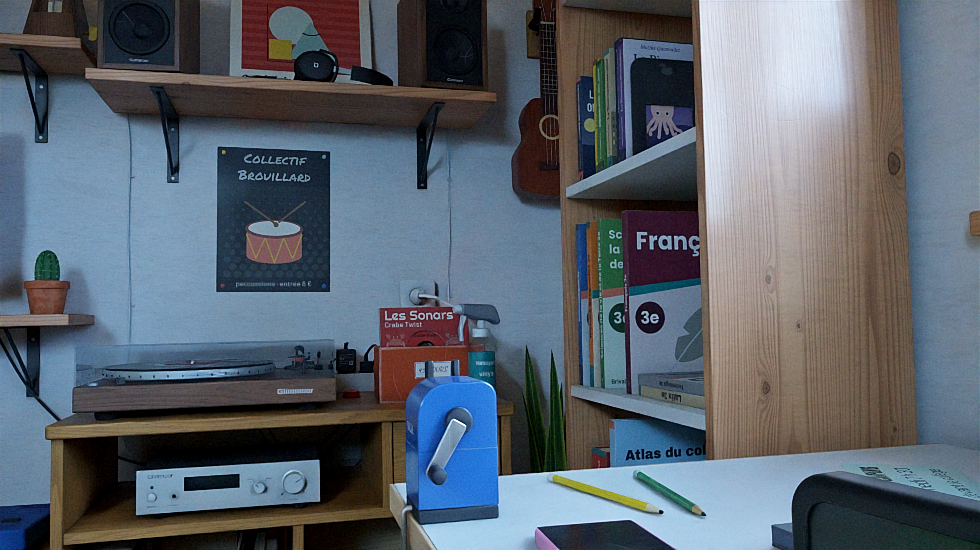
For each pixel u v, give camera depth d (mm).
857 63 946
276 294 1754
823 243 918
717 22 898
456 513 596
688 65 1176
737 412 876
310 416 1313
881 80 953
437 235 1859
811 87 926
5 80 1635
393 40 1857
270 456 1409
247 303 1737
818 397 905
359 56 1787
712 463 810
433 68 1617
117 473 1613
